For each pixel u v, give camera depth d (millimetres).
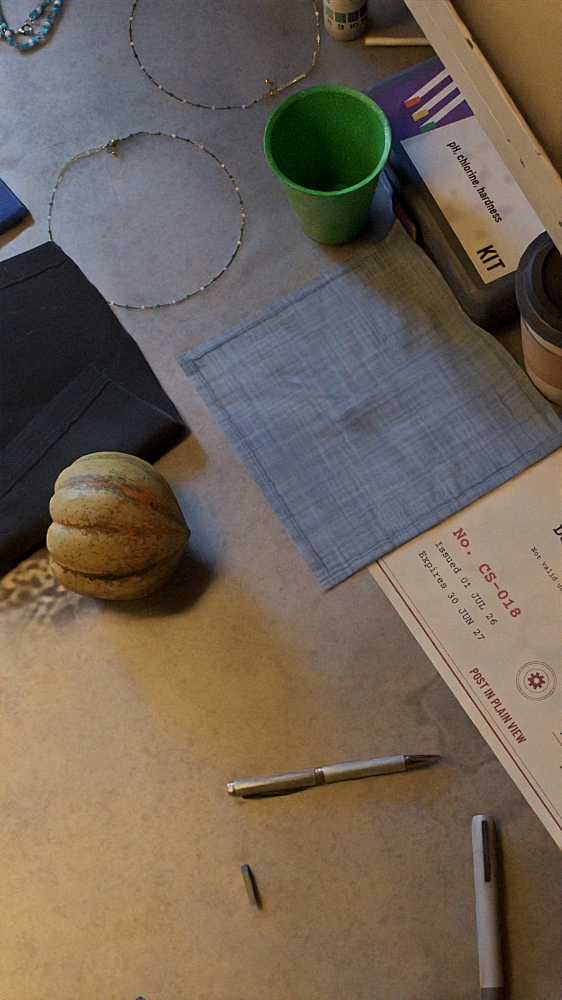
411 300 1247
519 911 1105
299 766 1141
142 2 1340
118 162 1294
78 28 1334
